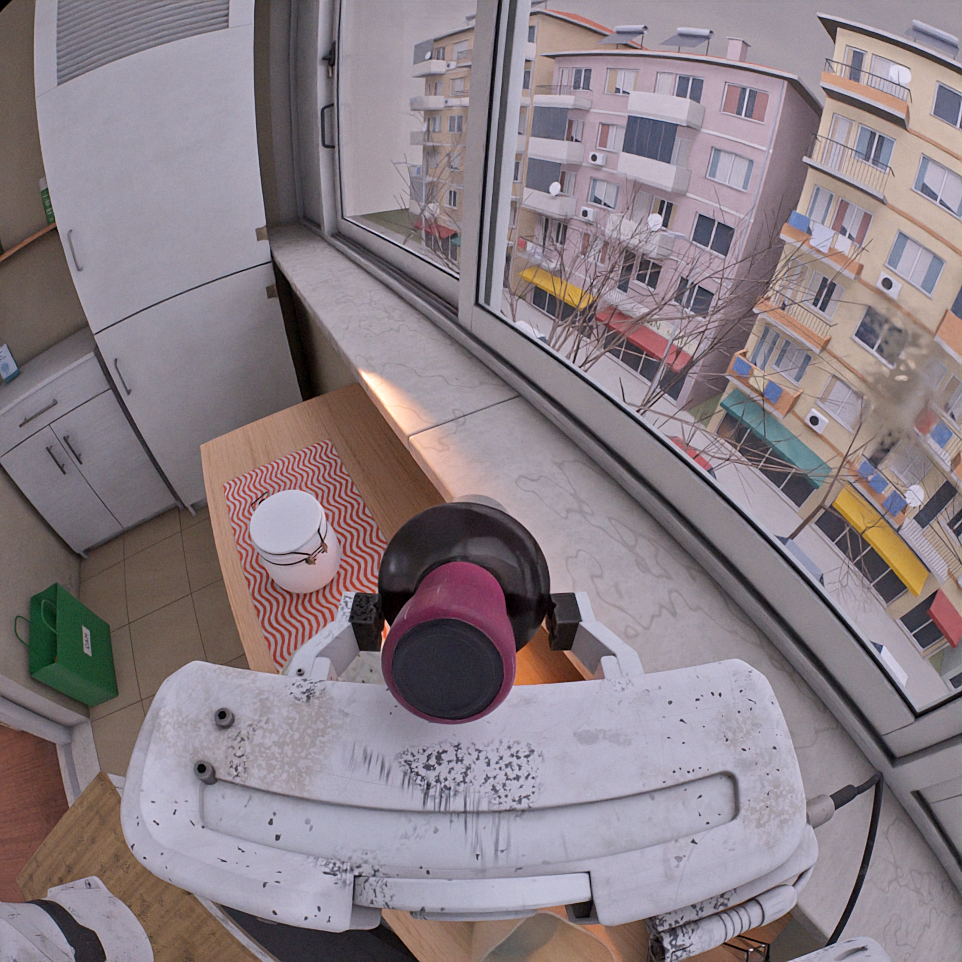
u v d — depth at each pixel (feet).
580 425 1.686
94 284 2.283
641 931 0.803
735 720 0.313
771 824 0.214
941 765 0.509
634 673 0.399
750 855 0.195
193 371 3.644
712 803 0.252
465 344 2.084
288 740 0.289
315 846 0.218
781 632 1.072
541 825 0.252
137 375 3.192
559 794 0.269
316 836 0.226
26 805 1.548
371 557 1.808
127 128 1.521
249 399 4.345
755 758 0.275
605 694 0.352
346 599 0.481
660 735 0.311
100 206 1.852
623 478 1.502
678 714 0.327
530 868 0.215
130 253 2.375
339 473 2.121
